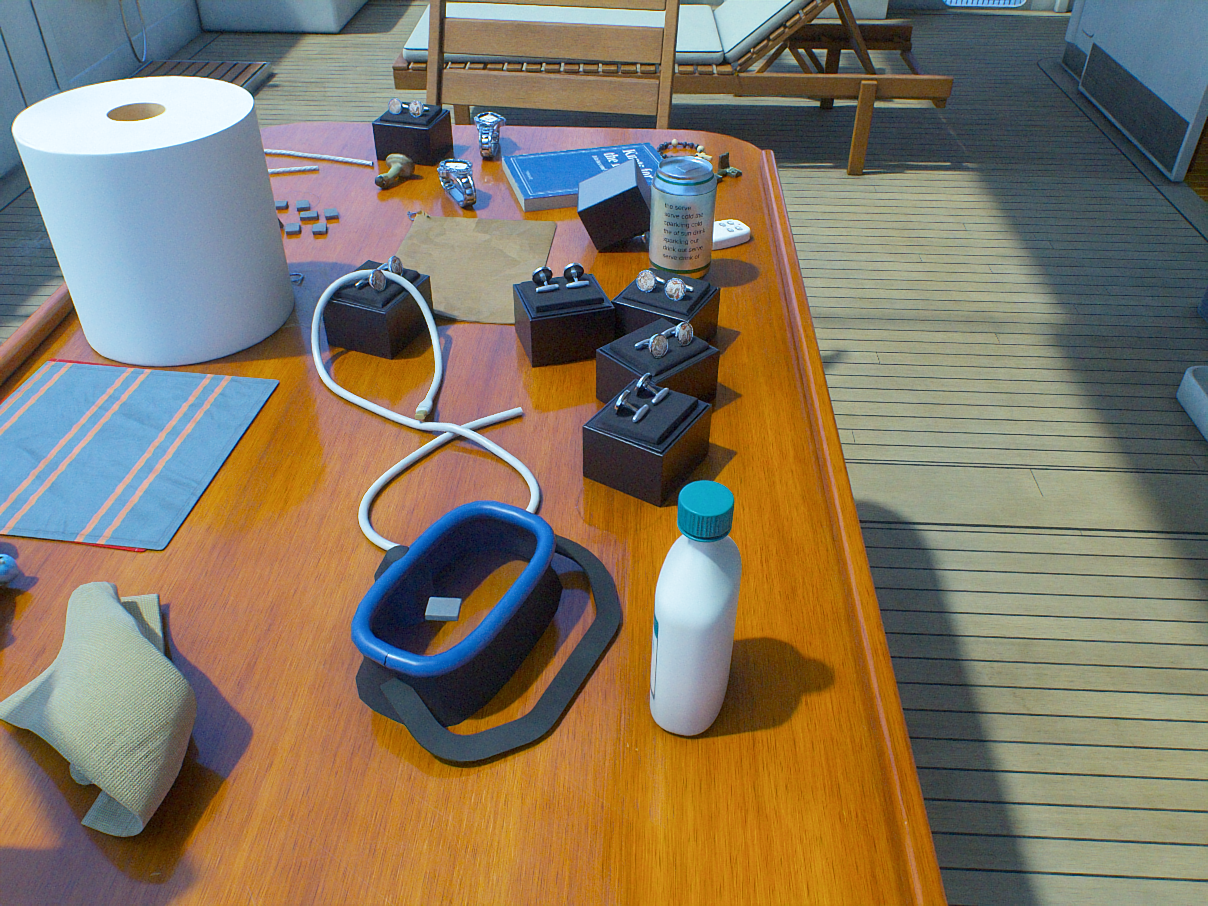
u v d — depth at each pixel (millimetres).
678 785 583
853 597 677
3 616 686
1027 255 2758
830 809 571
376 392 903
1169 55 3175
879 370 2296
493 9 3384
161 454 826
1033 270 2689
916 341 2398
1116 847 1360
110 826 558
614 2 1792
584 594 705
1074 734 1506
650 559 733
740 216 1201
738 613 691
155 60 3975
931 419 2145
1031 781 1441
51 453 826
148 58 3983
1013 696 1561
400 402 890
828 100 3672
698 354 861
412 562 659
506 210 1212
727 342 973
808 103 3739
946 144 3415
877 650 636
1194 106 3020
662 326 881
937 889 511
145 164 822
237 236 903
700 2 4844
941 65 4114
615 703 630
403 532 755
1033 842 1365
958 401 2199
